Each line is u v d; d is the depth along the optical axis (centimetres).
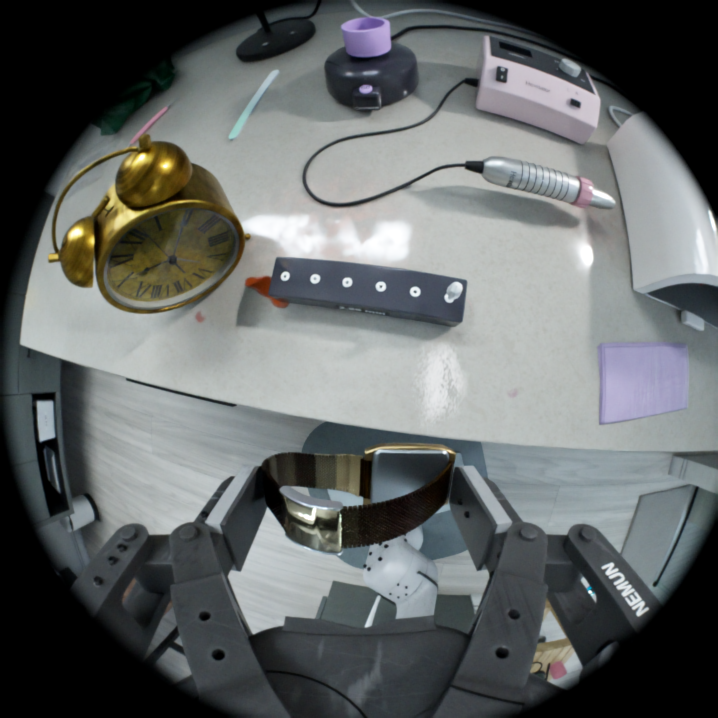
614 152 17.5
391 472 10.5
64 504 84.7
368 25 13.7
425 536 65.5
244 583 102.7
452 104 20.4
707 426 17.6
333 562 98.4
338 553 7.6
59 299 25.7
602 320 19.4
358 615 80.0
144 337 23.5
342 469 11.1
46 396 84.5
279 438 99.9
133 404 107.4
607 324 19.4
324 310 21.6
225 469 102.3
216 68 23.3
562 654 54.4
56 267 26.1
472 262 20.5
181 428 104.3
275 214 22.0
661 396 18.5
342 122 21.5
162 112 23.5
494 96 17.4
